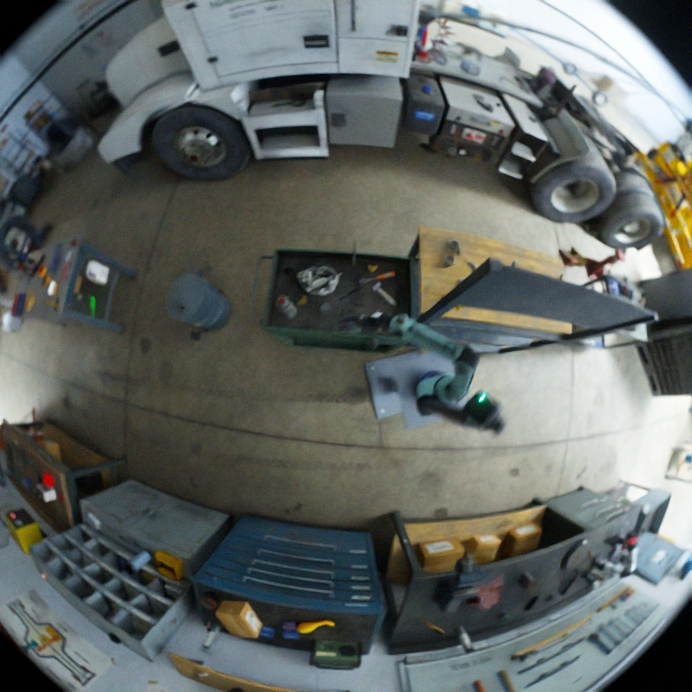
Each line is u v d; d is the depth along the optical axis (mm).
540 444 1827
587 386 1858
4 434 1185
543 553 900
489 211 2160
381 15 678
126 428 2039
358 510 1856
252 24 736
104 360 2152
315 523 1855
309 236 2193
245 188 2319
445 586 903
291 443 1962
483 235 2124
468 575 805
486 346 1902
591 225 2015
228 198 2313
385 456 1912
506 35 3366
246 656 706
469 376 666
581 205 1721
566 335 1111
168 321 2159
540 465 1796
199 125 1553
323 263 1302
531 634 608
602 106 2514
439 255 1199
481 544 1433
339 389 2002
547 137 1303
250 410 2012
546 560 886
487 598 881
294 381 2028
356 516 1849
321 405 1992
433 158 2277
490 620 837
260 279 2160
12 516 582
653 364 1624
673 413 1597
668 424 1592
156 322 2166
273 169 2337
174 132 1571
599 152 1160
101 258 1730
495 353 1891
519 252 1183
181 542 1246
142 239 2324
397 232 2160
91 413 2081
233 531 1501
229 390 2043
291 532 1626
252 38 859
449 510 1807
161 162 2510
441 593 907
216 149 1867
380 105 1363
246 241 2222
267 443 1970
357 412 1971
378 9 632
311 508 1877
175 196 2379
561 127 1196
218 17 617
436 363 1197
